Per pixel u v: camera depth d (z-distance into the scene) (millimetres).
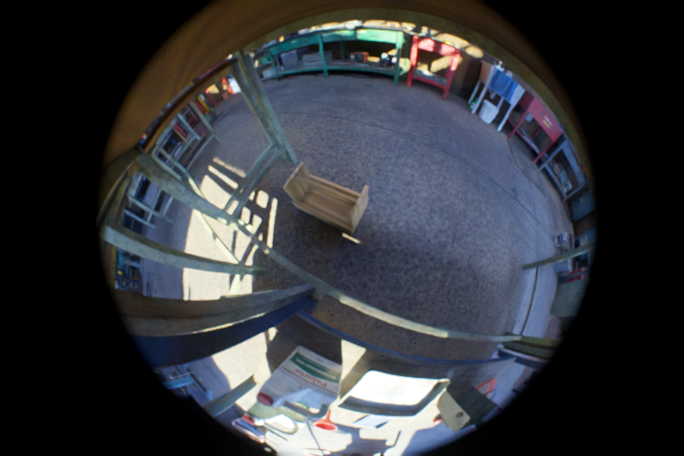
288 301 374
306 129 1108
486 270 582
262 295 277
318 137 1047
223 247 575
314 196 828
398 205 786
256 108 556
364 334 548
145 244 97
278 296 326
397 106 1190
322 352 361
